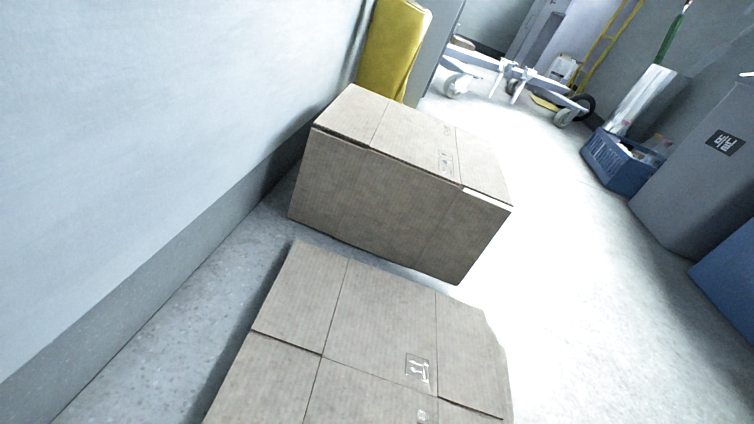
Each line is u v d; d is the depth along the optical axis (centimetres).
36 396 27.4
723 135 108.4
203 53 29.7
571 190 127.9
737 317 85.9
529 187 115.4
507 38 406.7
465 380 44.8
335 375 39.6
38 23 16.8
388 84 82.7
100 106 21.9
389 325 47.8
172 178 33.0
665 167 125.1
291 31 45.7
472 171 57.7
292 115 61.2
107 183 25.1
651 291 86.6
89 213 24.7
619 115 187.5
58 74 18.6
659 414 54.9
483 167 60.9
